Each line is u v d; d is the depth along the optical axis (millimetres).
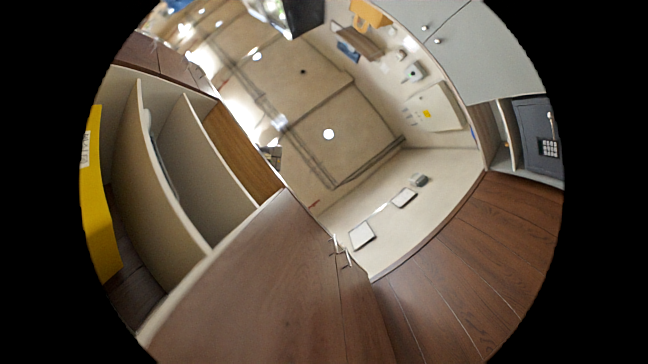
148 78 160
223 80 2148
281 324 177
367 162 2306
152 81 186
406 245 875
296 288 285
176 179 436
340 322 287
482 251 393
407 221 1060
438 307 378
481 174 698
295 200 691
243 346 96
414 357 227
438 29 286
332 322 269
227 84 2232
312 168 2367
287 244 392
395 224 1143
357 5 510
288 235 431
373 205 1681
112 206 165
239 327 120
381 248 1032
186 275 217
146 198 181
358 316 368
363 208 1797
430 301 437
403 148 2463
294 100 2343
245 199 449
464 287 350
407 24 402
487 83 276
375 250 1060
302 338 176
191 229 200
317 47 2054
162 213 186
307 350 155
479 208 573
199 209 459
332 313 299
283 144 2489
